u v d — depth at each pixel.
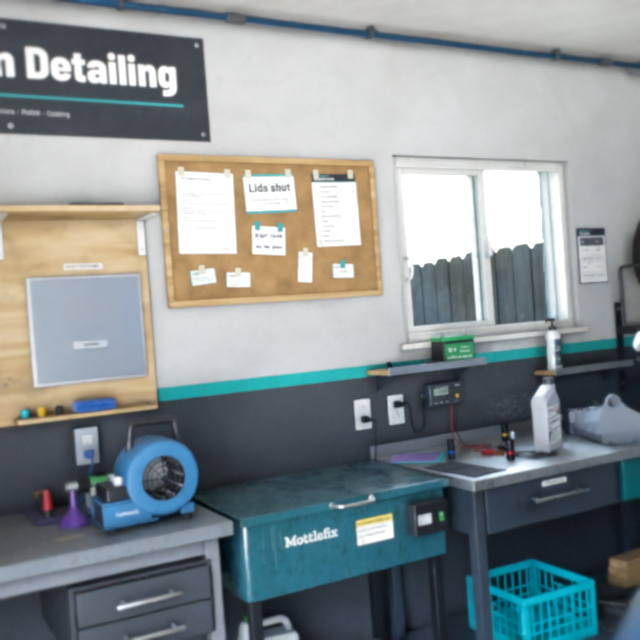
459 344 3.166
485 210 3.468
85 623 2.027
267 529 2.323
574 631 2.926
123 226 2.666
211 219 2.817
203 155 2.805
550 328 3.482
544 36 3.325
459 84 3.369
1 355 2.477
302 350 2.989
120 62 2.690
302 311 2.993
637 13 3.133
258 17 2.886
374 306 3.143
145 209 2.516
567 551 3.590
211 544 2.210
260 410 2.902
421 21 3.046
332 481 2.703
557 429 3.006
